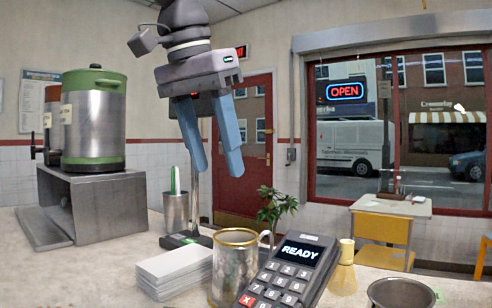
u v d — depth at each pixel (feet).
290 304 0.915
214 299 1.444
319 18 9.071
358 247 8.361
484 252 4.298
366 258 5.107
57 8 7.225
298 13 9.581
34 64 6.856
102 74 2.443
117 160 2.629
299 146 9.745
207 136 12.632
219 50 1.039
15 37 6.254
